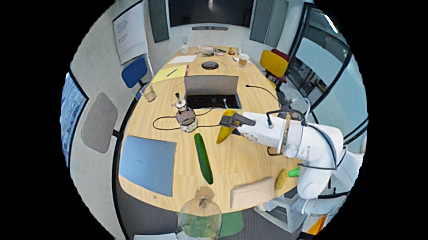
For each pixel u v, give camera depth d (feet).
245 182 0.845
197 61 2.373
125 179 0.658
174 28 2.564
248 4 1.286
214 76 1.365
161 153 0.929
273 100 1.596
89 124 0.473
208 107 1.957
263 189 0.713
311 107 2.766
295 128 0.361
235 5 1.475
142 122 1.193
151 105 1.387
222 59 2.530
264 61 3.212
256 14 1.798
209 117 1.299
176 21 2.098
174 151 0.963
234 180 0.863
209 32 3.083
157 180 0.744
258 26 2.443
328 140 0.165
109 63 1.559
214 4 1.493
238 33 3.085
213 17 2.168
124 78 1.948
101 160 1.379
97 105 0.716
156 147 0.961
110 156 2.072
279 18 1.513
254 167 0.941
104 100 0.946
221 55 2.744
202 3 1.408
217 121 1.269
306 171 0.266
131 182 0.668
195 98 1.794
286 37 2.488
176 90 1.597
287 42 2.769
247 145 1.097
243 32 2.992
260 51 3.902
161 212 1.737
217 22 2.424
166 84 1.712
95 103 0.647
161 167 0.839
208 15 2.057
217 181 0.856
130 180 0.645
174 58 2.635
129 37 1.480
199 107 1.947
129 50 2.050
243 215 1.909
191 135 1.141
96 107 0.688
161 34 2.617
